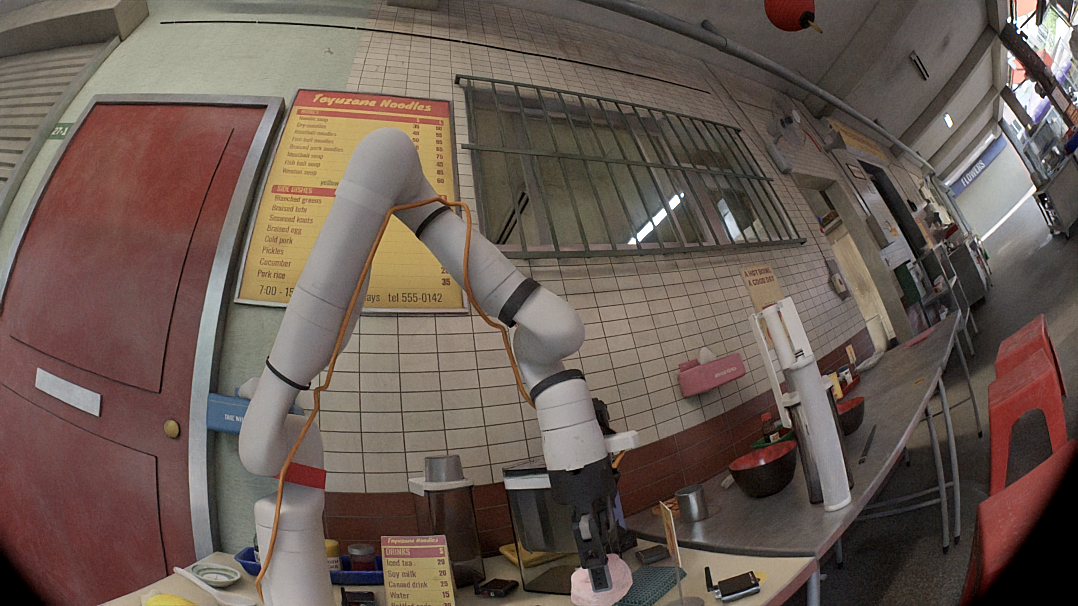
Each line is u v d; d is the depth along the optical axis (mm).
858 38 2605
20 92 688
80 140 762
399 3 1894
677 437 854
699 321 1144
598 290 1122
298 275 870
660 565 354
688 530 459
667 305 1154
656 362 1005
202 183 884
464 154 1327
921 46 2744
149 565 215
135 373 506
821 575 186
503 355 911
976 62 2655
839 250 2924
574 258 1176
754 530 345
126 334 547
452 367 853
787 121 1917
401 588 312
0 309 305
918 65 2933
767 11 1426
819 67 3008
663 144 1909
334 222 418
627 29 2541
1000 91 3316
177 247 744
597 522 263
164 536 297
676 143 2079
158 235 737
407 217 507
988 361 813
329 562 384
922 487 487
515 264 1101
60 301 473
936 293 1664
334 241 408
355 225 418
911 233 3008
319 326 372
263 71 1302
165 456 431
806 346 667
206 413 500
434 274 1000
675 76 2391
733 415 930
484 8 2173
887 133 3633
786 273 1446
